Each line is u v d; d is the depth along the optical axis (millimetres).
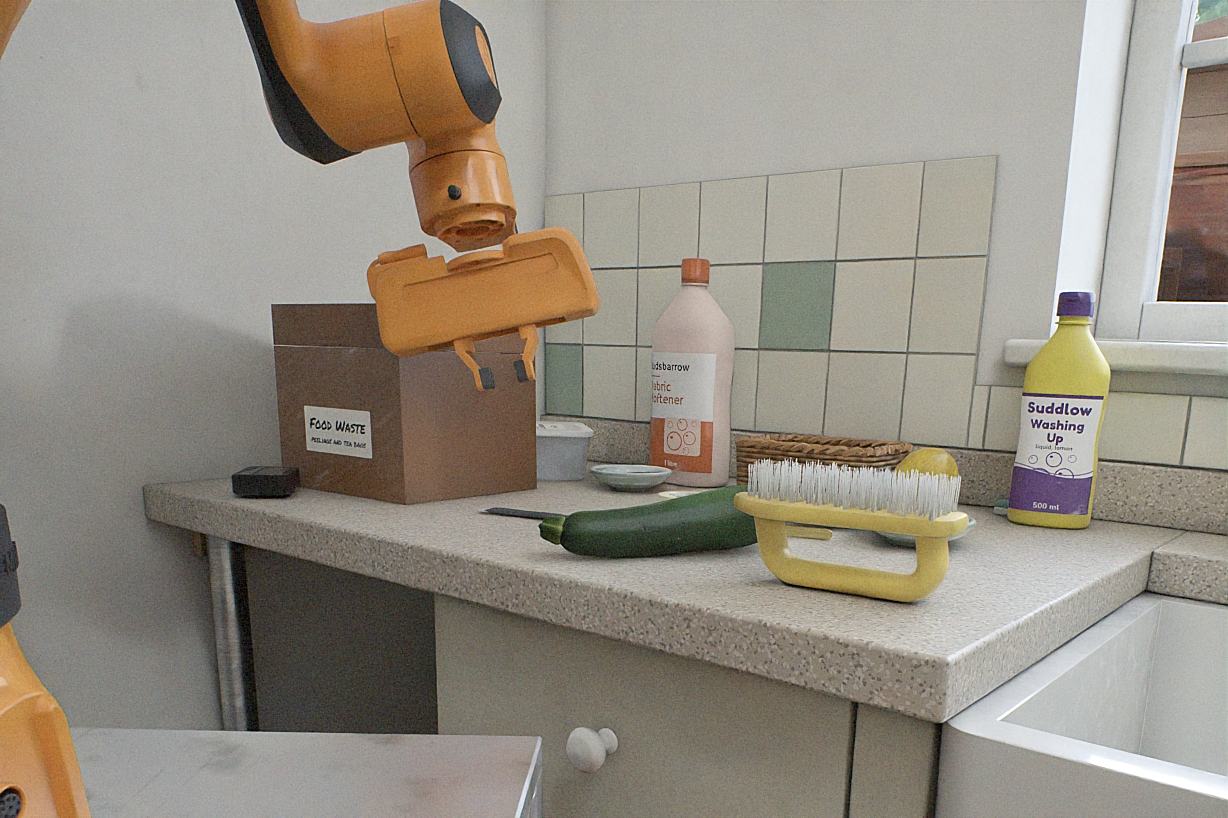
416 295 888
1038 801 513
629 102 1309
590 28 1325
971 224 1061
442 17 750
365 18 759
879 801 594
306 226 1148
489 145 864
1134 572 830
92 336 987
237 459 1135
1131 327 1136
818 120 1153
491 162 863
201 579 1127
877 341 1151
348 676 1310
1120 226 1122
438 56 753
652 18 1263
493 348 1036
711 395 1158
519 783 449
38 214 929
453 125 804
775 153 1194
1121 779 485
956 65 1045
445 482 1012
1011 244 1047
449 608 812
